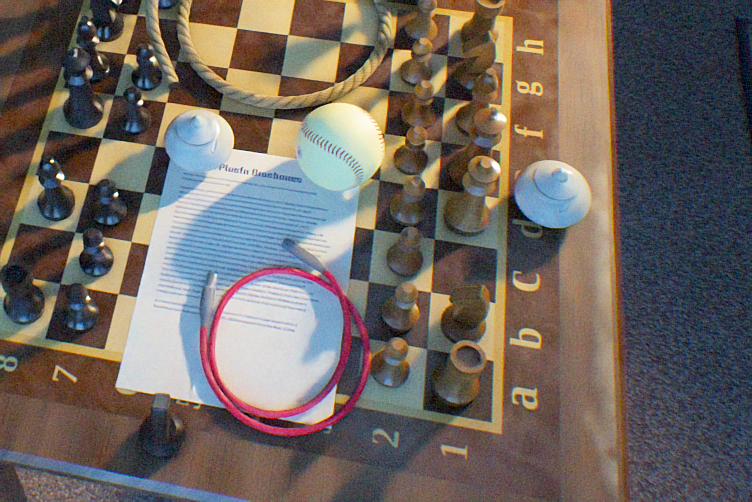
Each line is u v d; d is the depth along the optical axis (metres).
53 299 0.901
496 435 0.812
